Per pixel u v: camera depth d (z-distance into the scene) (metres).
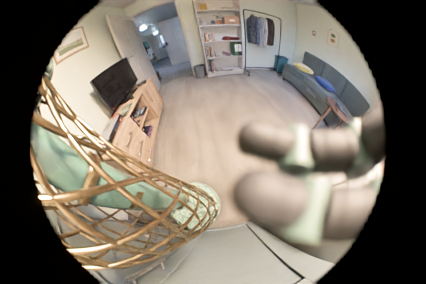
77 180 0.072
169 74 2.580
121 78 0.769
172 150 1.099
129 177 0.238
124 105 0.850
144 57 1.320
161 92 1.932
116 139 0.566
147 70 1.515
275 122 1.097
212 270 0.125
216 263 0.162
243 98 1.404
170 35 2.067
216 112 1.310
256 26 0.856
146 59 1.425
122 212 0.674
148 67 1.542
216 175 0.891
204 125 1.219
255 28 0.919
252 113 1.220
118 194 0.175
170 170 0.976
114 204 0.162
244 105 1.317
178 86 1.928
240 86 1.602
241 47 1.389
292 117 1.101
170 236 0.136
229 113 1.269
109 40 0.436
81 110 0.405
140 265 0.090
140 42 1.062
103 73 0.487
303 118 1.064
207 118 1.274
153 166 1.024
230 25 1.016
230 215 0.686
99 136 0.138
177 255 0.208
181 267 0.137
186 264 0.157
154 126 1.248
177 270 0.118
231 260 0.167
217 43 1.478
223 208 0.728
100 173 0.066
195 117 1.316
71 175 0.060
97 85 0.459
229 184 0.831
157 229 0.539
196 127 1.221
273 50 1.528
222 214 0.701
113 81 0.656
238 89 1.553
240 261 0.150
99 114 0.654
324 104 0.842
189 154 1.043
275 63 1.753
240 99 1.398
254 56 1.754
